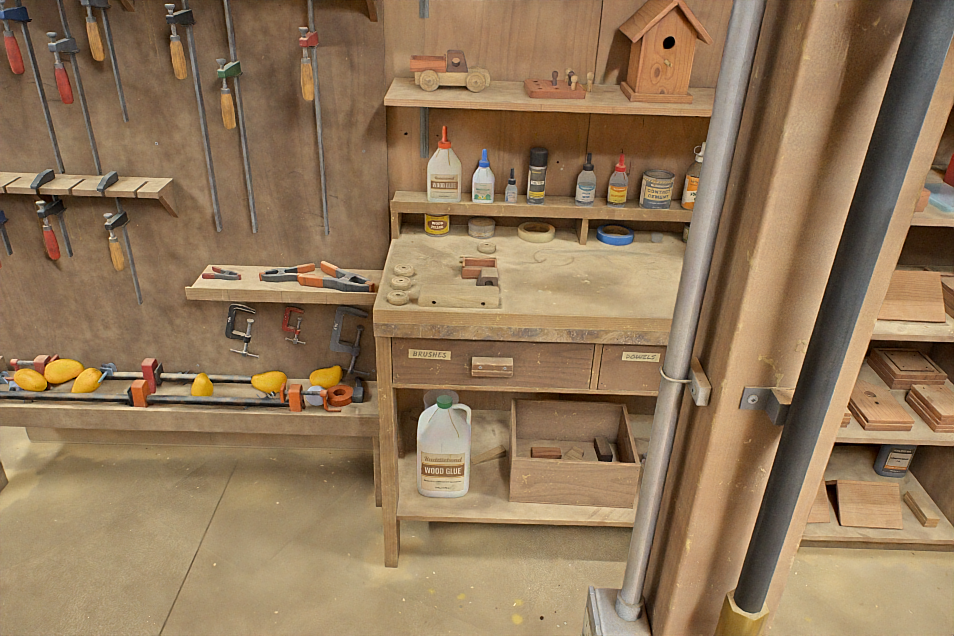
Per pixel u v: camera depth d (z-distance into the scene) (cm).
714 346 50.7
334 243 219.7
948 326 189.5
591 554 222.8
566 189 212.9
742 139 46.7
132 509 233.0
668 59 177.1
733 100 43.2
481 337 174.3
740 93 43.1
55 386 235.7
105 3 183.2
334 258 222.1
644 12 179.8
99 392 233.6
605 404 229.6
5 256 222.4
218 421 218.8
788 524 49.7
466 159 208.7
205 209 214.6
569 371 181.4
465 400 250.0
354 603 204.3
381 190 211.5
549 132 204.8
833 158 41.3
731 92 43.1
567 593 209.7
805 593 212.7
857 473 244.7
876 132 37.5
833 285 41.4
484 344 177.6
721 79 43.2
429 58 186.7
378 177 209.6
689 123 203.4
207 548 219.9
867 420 202.8
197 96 192.8
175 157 207.0
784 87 40.6
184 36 191.2
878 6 37.4
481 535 228.0
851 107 39.9
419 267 191.5
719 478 52.8
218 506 235.3
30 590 205.0
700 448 53.0
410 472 222.7
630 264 197.6
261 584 209.0
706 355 52.3
